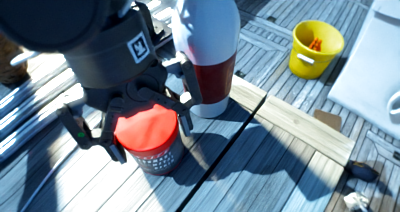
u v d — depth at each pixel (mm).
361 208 953
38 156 369
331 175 329
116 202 325
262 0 1940
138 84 226
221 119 390
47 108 396
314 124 375
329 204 1045
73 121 223
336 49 1329
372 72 1054
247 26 1762
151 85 233
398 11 794
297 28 1359
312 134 366
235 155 354
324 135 364
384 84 1043
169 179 339
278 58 1565
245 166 345
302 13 1822
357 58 1067
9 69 397
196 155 357
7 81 436
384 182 1071
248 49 1627
